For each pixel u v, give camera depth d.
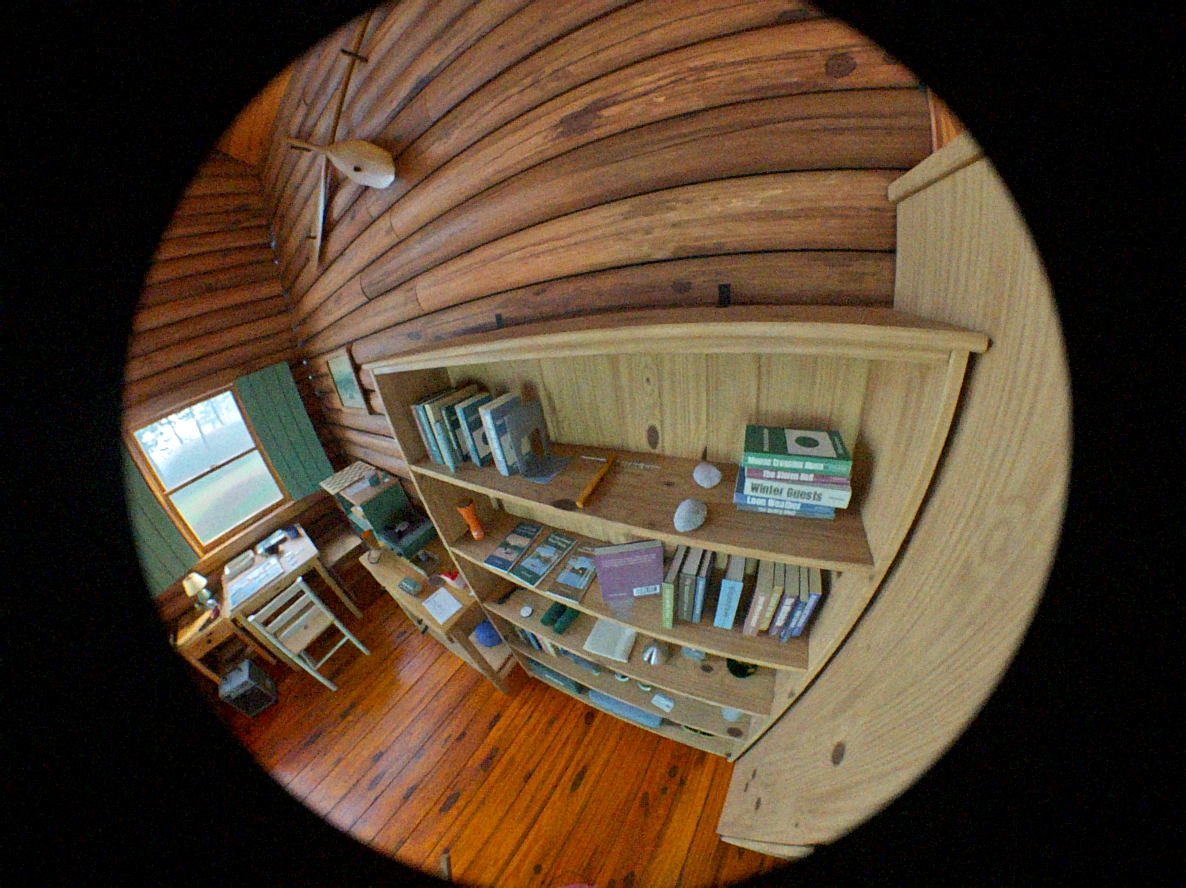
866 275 0.416
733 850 0.617
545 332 0.453
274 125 1.024
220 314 1.383
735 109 0.391
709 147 0.439
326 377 1.870
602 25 0.377
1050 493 0.106
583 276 0.700
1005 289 0.148
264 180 1.342
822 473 0.414
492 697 1.405
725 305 0.522
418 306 1.000
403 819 0.757
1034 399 0.127
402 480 1.823
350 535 2.225
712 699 0.729
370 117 0.708
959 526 0.211
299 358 1.990
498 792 0.932
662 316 0.443
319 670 1.450
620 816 0.822
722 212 0.487
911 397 0.294
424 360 0.585
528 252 0.712
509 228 0.723
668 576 0.608
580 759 1.080
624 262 0.639
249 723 0.978
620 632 1.002
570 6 0.367
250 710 1.032
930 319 0.266
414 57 0.557
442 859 0.583
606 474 0.691
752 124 0.385
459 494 1.075
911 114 0.250
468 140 0.643
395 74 0.611
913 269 0.314
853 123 0.306
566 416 0.825
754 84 0.351
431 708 1.322
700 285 0.573
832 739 0.325
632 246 0.601
